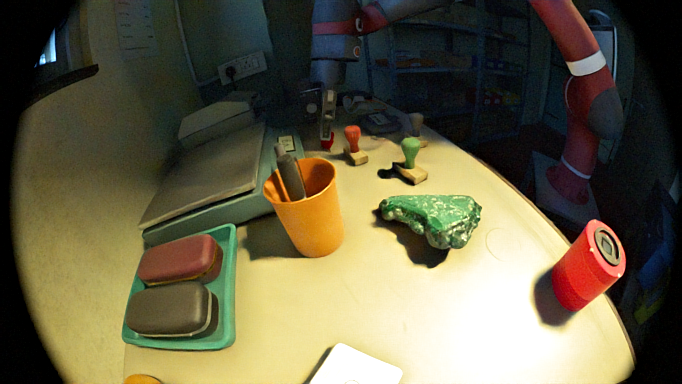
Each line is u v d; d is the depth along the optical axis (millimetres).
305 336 175
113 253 200
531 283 162
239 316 194
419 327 166
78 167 135
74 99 99
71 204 116
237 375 139
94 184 177
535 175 515
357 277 220
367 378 127
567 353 81
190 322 145
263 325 185
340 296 205
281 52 1295
